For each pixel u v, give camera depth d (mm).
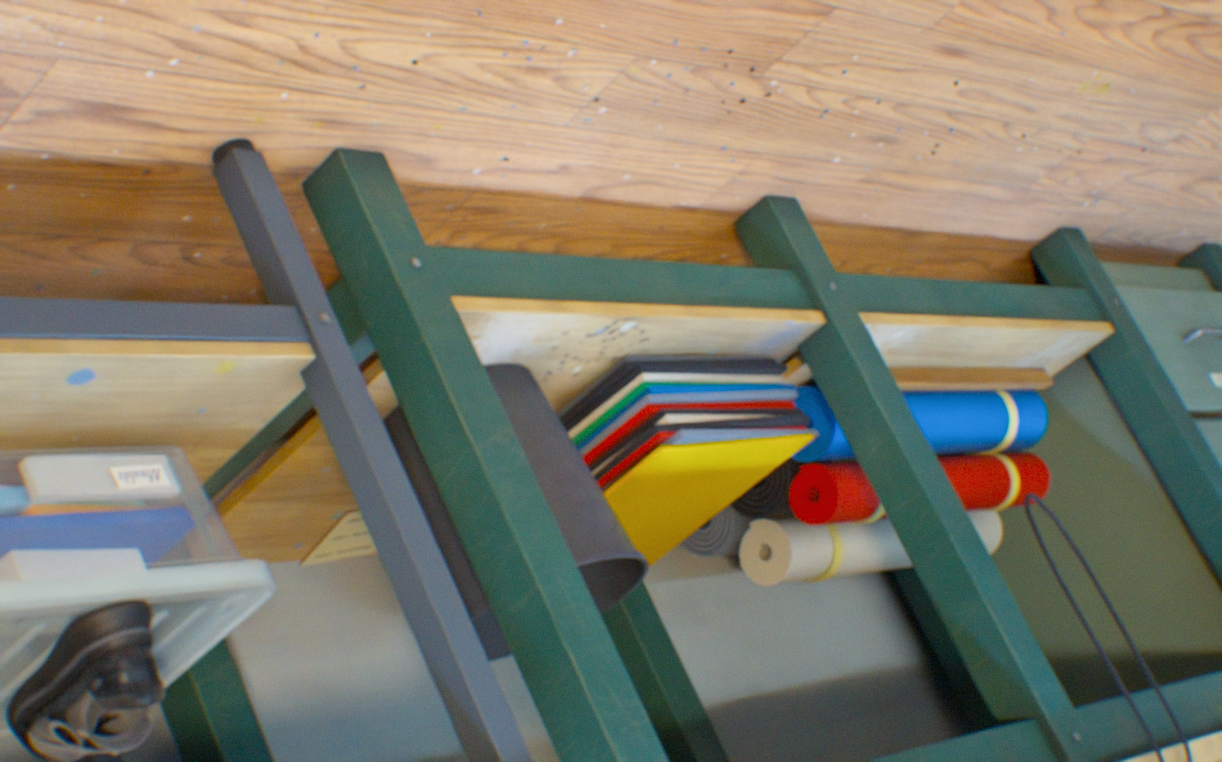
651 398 2604
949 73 2823
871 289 2993
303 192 2359
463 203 2547
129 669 1934
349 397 2094
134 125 2100
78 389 1951
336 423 2093
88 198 2179
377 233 2266
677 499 2779
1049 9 2784
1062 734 2640
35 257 2235
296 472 2504
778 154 2813
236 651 2680
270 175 2205
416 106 2302
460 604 2035
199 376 2036
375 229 2268
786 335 2818
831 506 2985
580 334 2511
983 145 3093
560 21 2272
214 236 2359
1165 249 3907
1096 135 3253
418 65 2231
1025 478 3383
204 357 2005
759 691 3369
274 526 2624
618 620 3069
